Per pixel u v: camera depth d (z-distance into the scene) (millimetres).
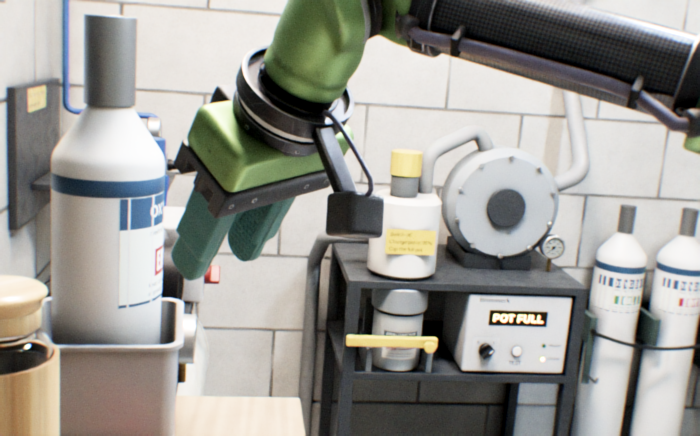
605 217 2477
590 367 2369
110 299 736
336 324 2363
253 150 463
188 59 2234
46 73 2021
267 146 471
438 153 2050
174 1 2197
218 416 896
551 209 2145
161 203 762
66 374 726
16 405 497
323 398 2443
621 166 2447
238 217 575
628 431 2646
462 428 2573
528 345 2073
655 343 2377
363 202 438
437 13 399
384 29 432
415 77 2317
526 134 2392
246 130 473
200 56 2236
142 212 736
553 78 388
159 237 765
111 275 732
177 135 2274
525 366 2085
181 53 2228
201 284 1570
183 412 899
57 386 528
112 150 715
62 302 744
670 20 2369
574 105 2257
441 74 2324
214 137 467
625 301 2354
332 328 2328
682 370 2426
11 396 495
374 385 2506
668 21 2369
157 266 768
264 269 2386
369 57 2290
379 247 2001
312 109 466
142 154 730
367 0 411
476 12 391
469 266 2163
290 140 469
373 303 2047
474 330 2047
